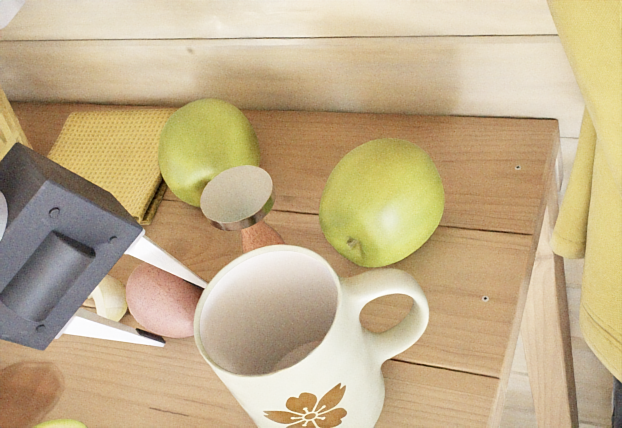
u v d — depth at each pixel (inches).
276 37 28.73
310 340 23.98
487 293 23.43
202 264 27.46
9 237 18.02
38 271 18.62
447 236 25.15
